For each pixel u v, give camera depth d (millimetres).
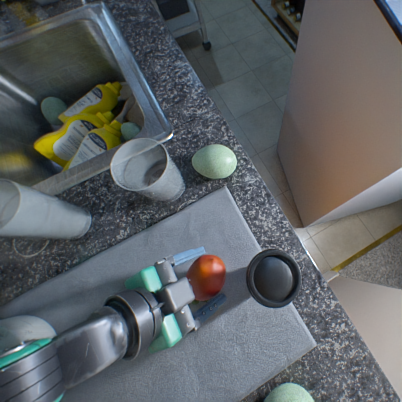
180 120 413
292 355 296
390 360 388
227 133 403
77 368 137
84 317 315
